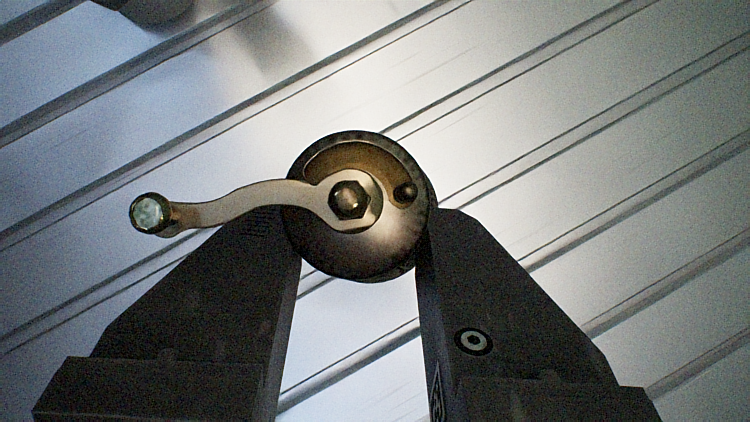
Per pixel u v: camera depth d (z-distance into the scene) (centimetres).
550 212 34.7
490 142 34.6
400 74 34.4
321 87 34.2
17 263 33.0
